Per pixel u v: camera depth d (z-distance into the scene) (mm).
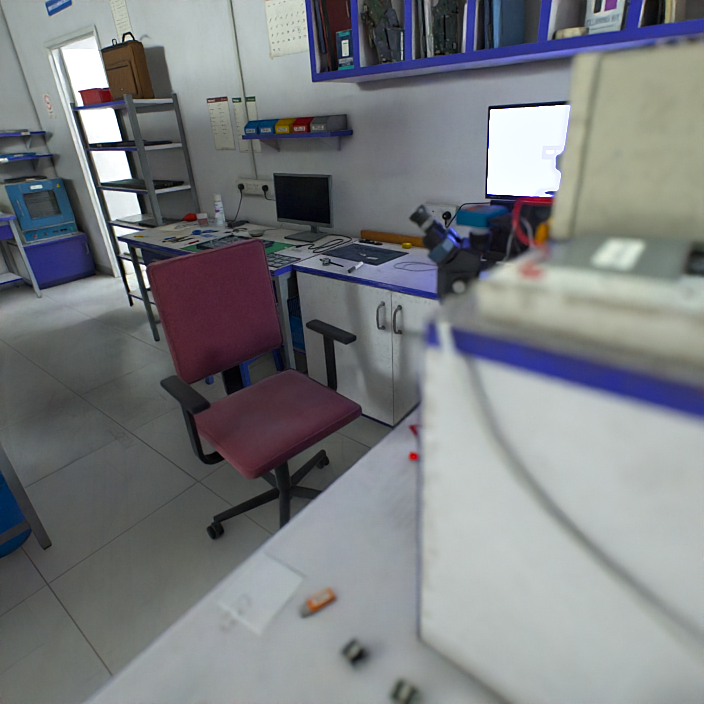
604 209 514
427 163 2098
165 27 2849
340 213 2537
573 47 1346
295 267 2134
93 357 3117
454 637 536
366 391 2156
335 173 2452
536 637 448
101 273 4948
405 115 2075
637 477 320
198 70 2811
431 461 445
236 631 613
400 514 774
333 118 2197
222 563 1598
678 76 433
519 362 343
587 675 424
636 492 325
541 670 462
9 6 3995
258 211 2964
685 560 321
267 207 2895
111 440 2272
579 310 321
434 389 407
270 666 571
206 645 599
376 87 2112
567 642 424
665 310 290
